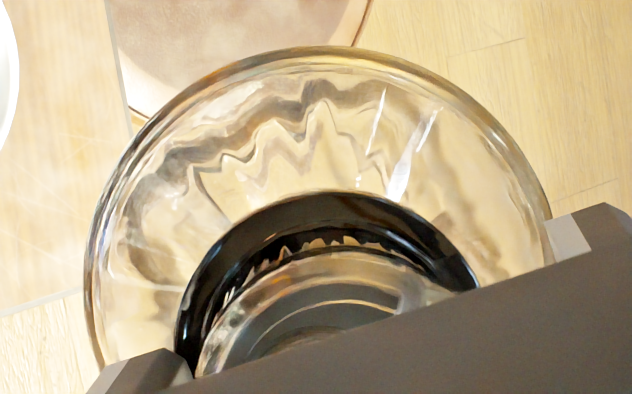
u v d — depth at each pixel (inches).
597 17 79.87
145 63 42.56
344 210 6.34
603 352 2.97
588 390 2.83
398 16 71.09
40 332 60.14
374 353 3.43
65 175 29.36
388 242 6.27
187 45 43.31
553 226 5.85
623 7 81.19
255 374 3.57
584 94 79.46
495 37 75.12
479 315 3.42
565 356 3.02
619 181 81.61
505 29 75.54
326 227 6.33
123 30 42.03
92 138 29.70
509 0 75.63
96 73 29.67
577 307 3.25
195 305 6.36
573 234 5.58
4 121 26.65
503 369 3.07
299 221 6.34
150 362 6.00
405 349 3.38
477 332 3.32
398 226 6.35
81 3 29.37
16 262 28.78
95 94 29.69
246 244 6.35
